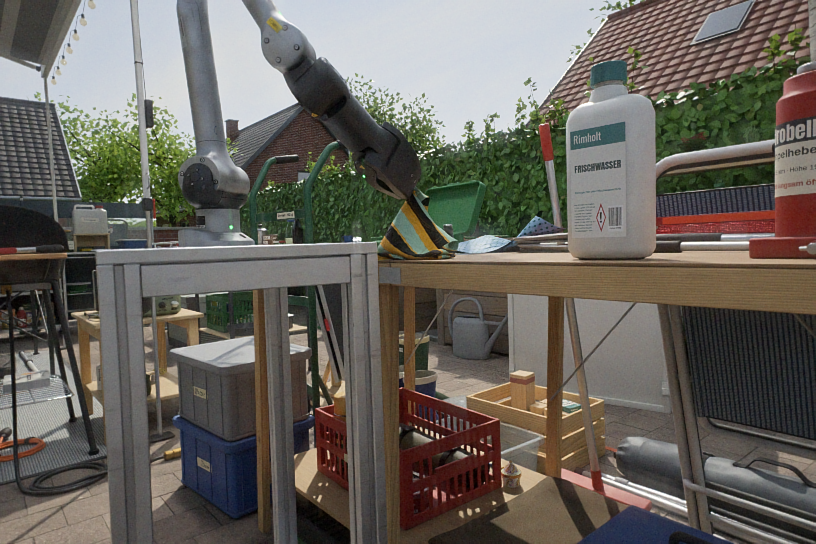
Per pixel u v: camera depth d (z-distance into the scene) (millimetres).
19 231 1947
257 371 1440
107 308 562
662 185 3529
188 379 1703
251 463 1569
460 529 1099
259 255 638
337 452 1345
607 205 643
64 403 2812
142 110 2161
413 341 1775
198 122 812
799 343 1028
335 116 813
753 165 2947
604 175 643
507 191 4537
